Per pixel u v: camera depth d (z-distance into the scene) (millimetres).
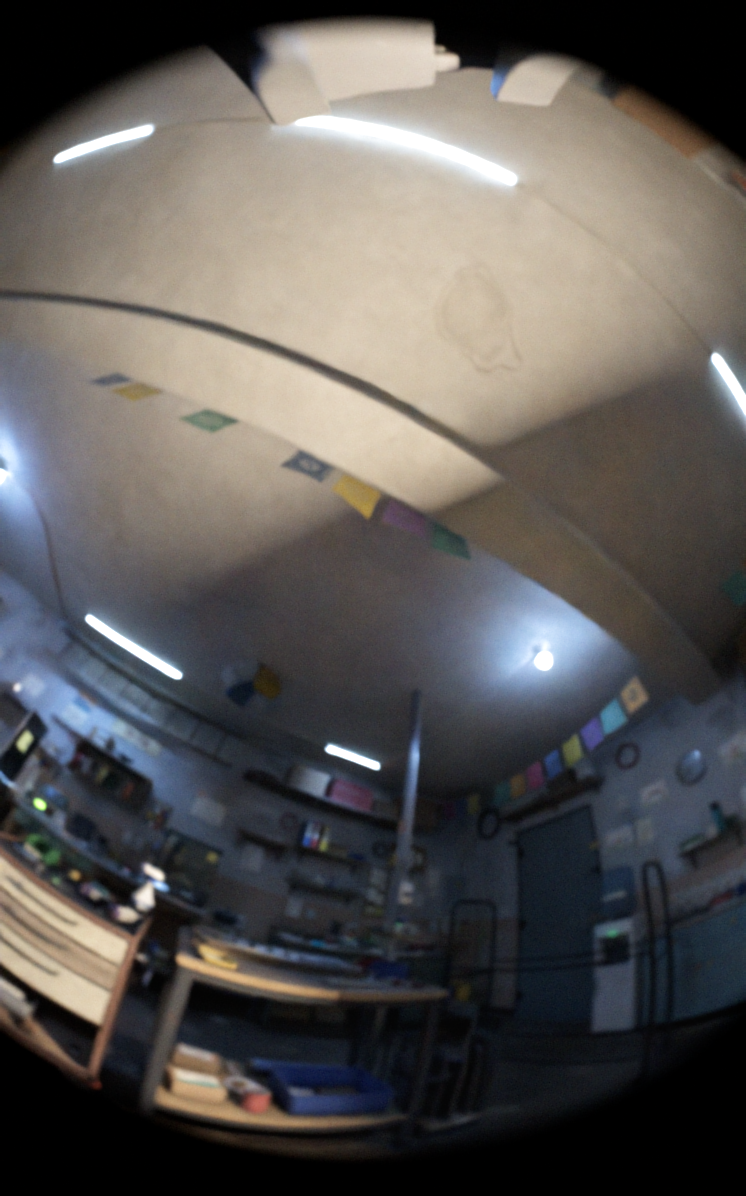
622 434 1114
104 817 1779
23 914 254
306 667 2309
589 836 1966
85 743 2046
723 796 1083
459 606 1800
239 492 1616
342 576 1814
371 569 1758
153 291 1004
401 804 2989
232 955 589
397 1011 1142
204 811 2299
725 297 495
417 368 1164
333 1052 609
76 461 1621
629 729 2231
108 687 2609
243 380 1092
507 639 1877
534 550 1307
